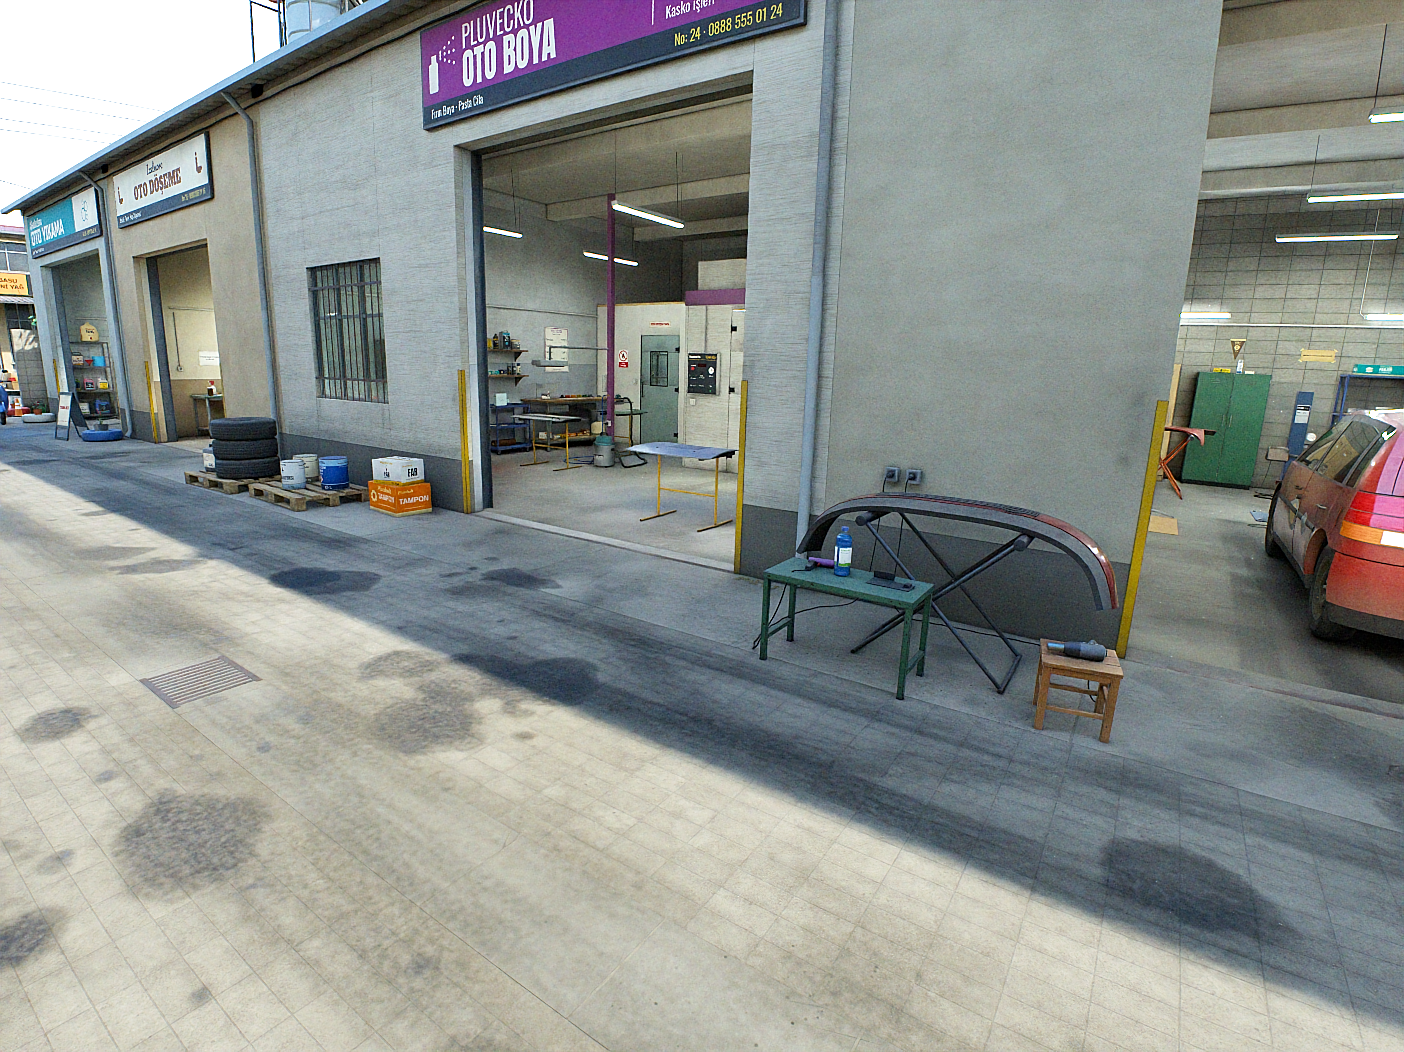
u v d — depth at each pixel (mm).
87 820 2233
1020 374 3882
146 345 11543
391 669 3463
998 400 3973
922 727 3042
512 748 2794
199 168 9117
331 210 7516
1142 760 2792
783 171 4477
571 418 9746
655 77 4899
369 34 6673
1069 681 3519
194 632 3826
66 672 3280
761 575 5106
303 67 7421
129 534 5859
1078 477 3801
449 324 6663
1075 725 3076
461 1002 1656
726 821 2380
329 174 7430
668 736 2923
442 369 6839
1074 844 2282
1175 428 9129
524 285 11757
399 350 7202
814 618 4342
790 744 2883
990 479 4073
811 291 4408
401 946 1811
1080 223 3584
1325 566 4247
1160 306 3446
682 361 12375
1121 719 3131
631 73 5008
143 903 1901
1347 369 9294
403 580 4862
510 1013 1633
